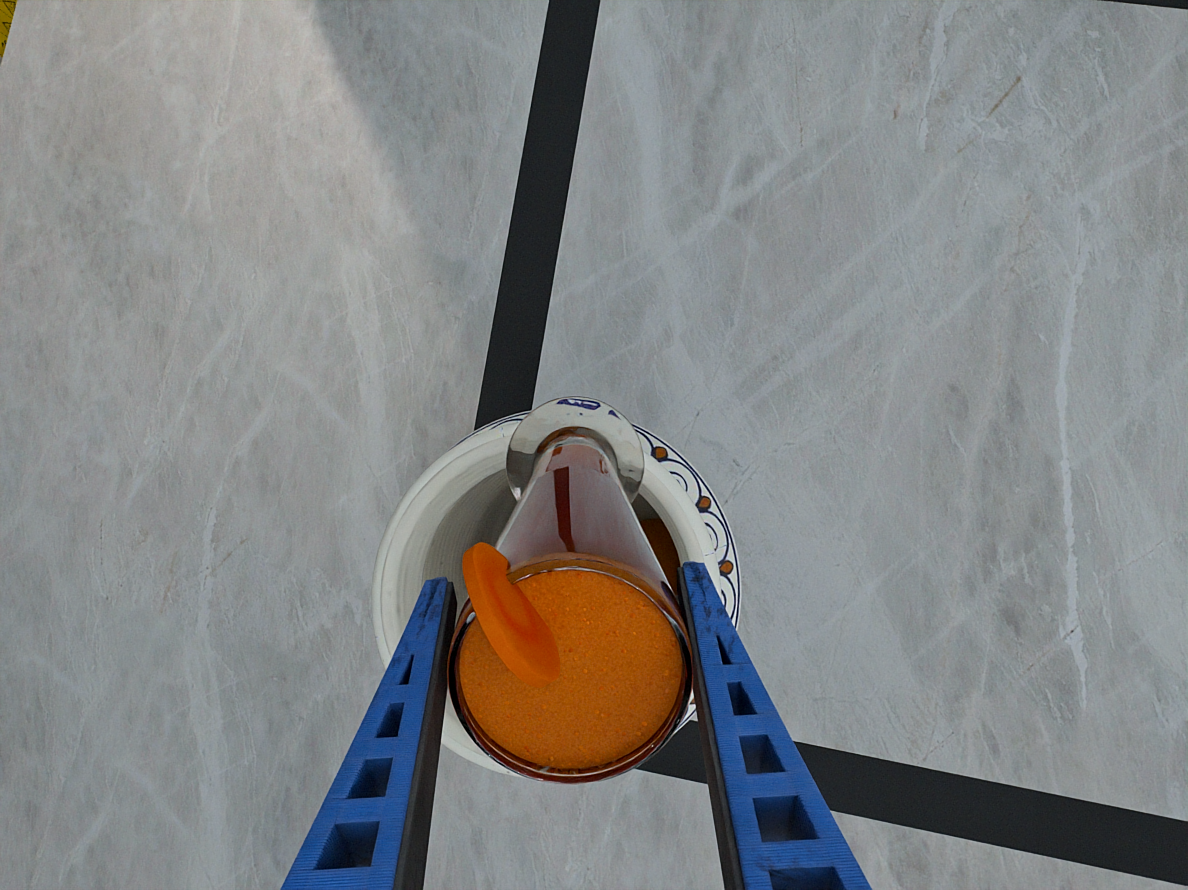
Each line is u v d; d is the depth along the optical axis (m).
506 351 0.562
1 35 1.464
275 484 0.567
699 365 0.549
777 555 0.531
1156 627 0.506
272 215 0.590
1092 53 0.549
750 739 0.115
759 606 0.529
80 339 0.593
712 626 0.133
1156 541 0.511
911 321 0.540
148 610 0.565
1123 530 0.514
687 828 0.517
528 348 0.561
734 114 0.567
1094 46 0.549
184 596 0.564
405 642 0.134
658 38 0.578
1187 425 0.517
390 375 0.568
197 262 0.591
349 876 0.100
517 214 0.573
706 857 0.514
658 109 0.572
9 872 0.554
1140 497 0.515
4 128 0.617
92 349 0.591
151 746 0.555
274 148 0.595
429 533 0.318
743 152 0.563
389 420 0.565
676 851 0.516
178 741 0.553
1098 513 0.516
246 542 0.564
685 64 0.574
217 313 0.585
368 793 0.117
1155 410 0.520
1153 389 0.521
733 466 0.540
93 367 0.589
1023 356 0.531
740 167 0.562
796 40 0.569
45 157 0.612
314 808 0.540
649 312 0.557
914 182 0.550
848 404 0.538
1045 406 0.526
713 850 0.515
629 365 0.554
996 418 0.528
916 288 0.542
